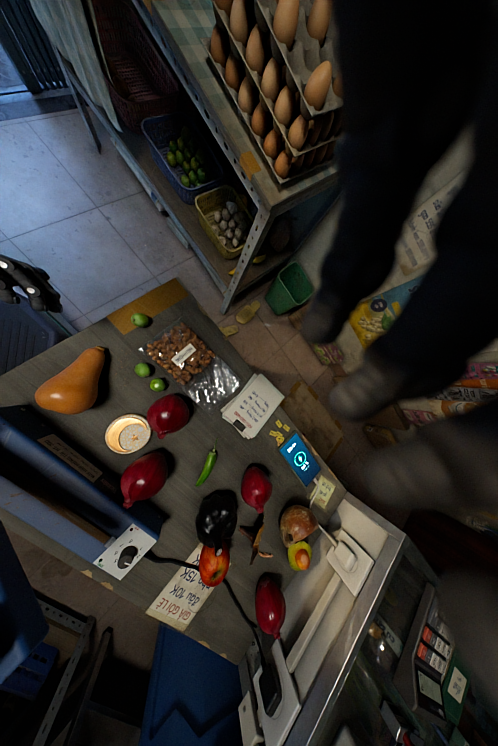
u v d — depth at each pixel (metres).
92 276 0.895
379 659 0.311
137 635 0.934
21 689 0.633
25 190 0.808
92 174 0.905
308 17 0.303
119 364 0.312
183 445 0.350
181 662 0.630
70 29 0.453
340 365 1.409
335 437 1.503
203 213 0.812
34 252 0.815
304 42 0.307
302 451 0.449
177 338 0.321
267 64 0.307
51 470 0.237
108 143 0.934
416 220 0.613
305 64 0.312
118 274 0.938
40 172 0.829
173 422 0.281
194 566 0.349
